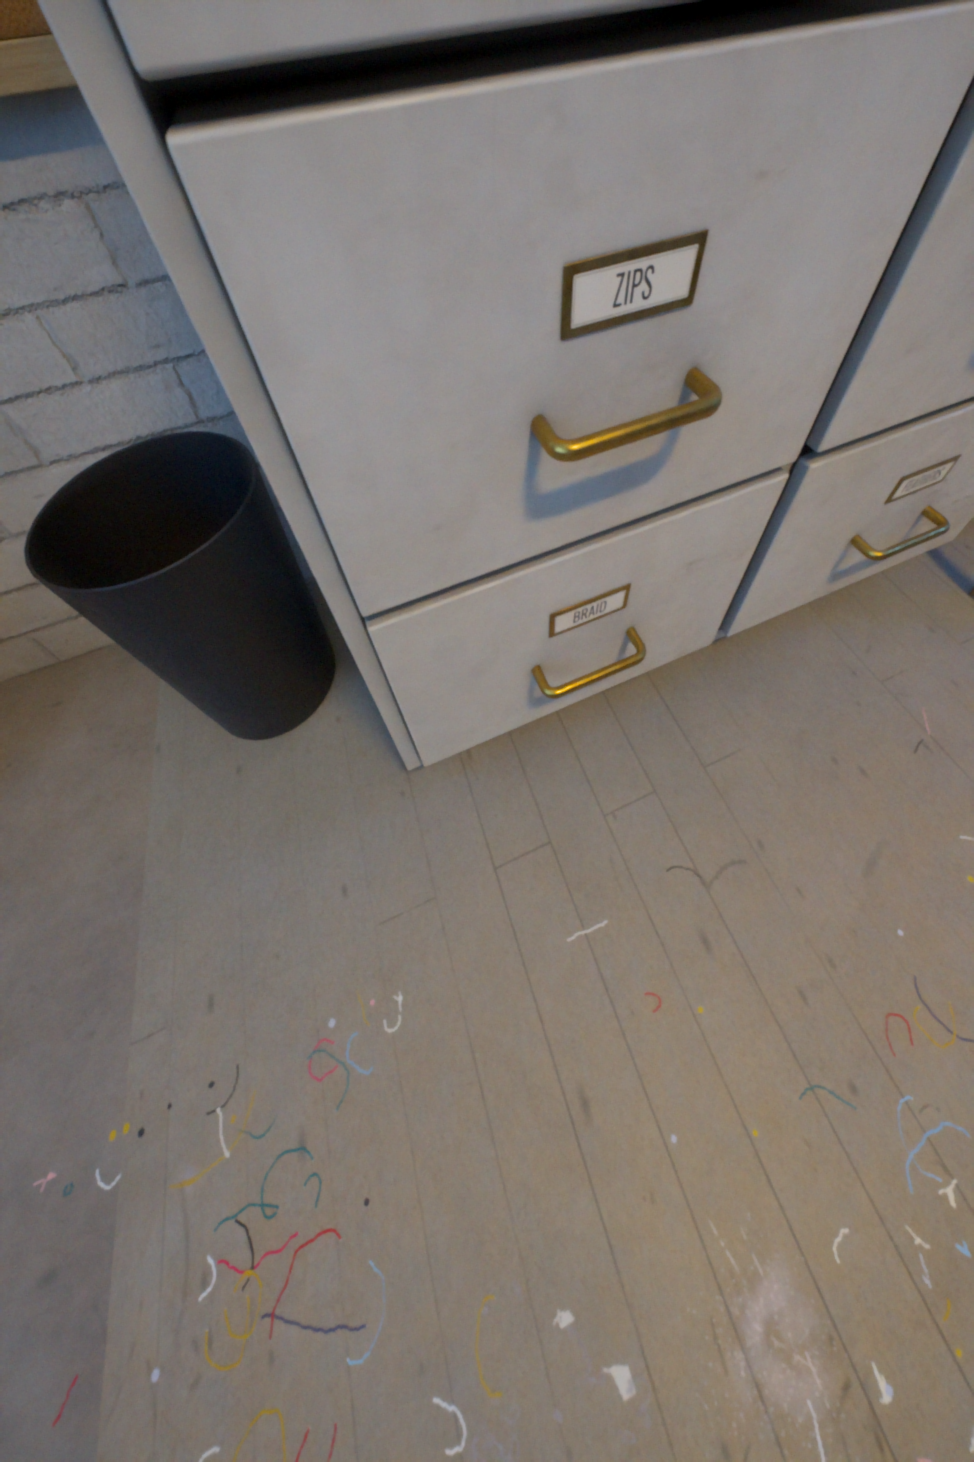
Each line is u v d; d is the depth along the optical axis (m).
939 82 0.238
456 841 0.593
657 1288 0.391
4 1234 0.430
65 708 0.736
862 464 0.449
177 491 0.598
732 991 0.495
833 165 0.246
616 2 0.175
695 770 0.625
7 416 0.547
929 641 0.711
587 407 0.290
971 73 0.241
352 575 0.309
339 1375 0.376
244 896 0.573
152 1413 0.372
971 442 0.499
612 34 0.474
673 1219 0.411
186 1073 0.485
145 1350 0.389
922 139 0.255
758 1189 0.418
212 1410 0.371
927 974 0.493
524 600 0.395
